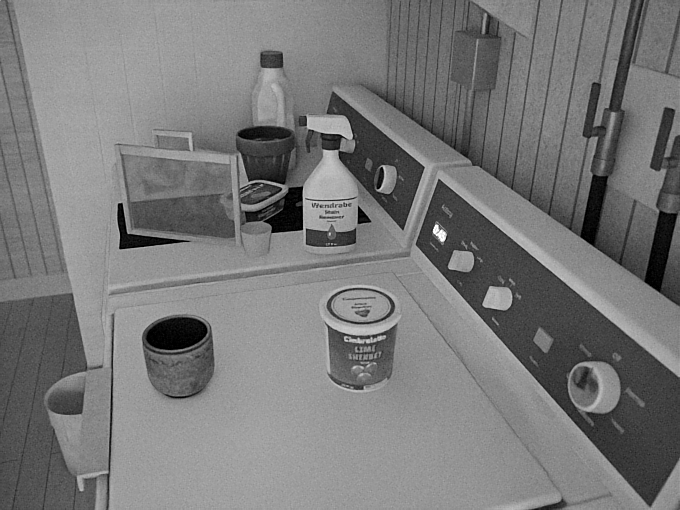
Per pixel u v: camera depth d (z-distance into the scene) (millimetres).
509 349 926
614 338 750
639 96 896
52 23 1559
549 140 1127
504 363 940
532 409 861
